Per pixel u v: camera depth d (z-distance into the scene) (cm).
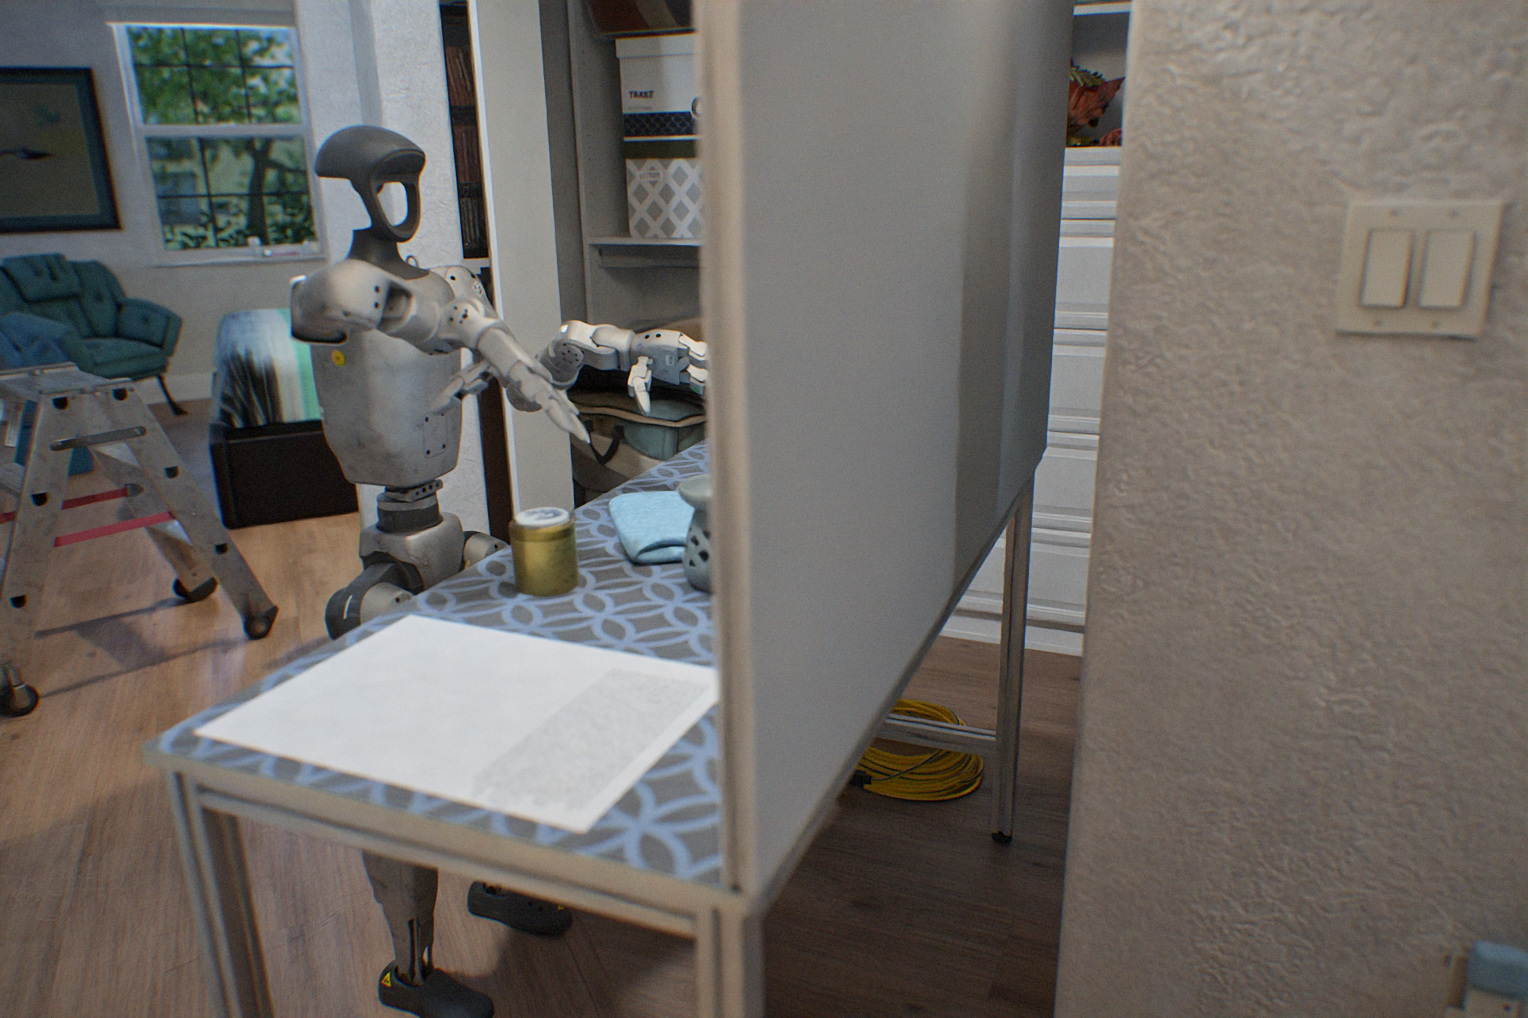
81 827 227.0
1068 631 295.9
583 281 331.9
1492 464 101.6
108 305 595.7
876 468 95.9
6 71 569.7
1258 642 114.5
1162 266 107.9
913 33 93.0
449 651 118.7
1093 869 129.5
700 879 80.4
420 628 124.7
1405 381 102.5
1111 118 287.3
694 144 301.3
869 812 227.2
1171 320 109.0
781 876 88.2
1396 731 111.6
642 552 142.6
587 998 178.1
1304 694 114.2
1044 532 287.9
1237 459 110.2
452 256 232.1
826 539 85.0
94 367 550.6
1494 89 93.6
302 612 334.6
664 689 109.3
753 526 70.8
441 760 97.0
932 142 102.3
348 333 143.6
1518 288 96.9
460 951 189.3
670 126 302.7
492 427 271.6
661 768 95.2
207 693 284.0
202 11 594.1
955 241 114.8
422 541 160.7
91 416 312.3
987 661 293.8
